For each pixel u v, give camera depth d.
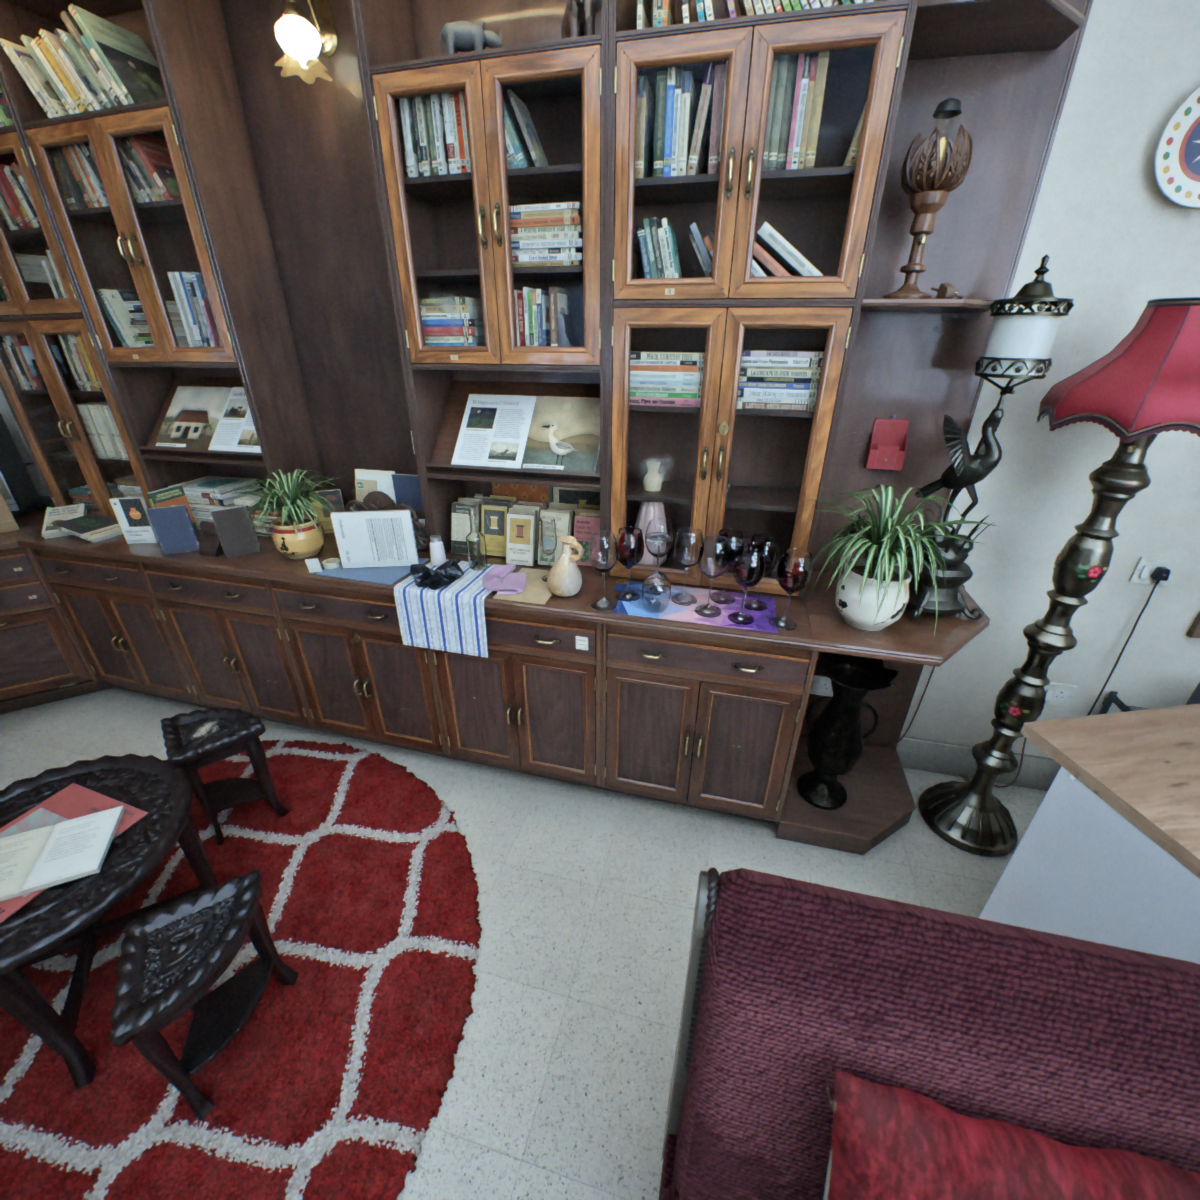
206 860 1.486
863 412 1.646
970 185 1.351
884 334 1.542
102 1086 1.212
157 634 2.270
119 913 1.589
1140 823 0.913
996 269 1.412
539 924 1.586
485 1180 1.090
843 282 1.309
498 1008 1.383
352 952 1.499
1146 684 1.793
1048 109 1.253
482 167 1.396
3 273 1.928
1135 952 0.726
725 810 1.870
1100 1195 0.529
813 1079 0.674
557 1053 1.294
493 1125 1.171
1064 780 1.051
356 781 2.084
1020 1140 0.573
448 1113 1.189
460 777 2.119
